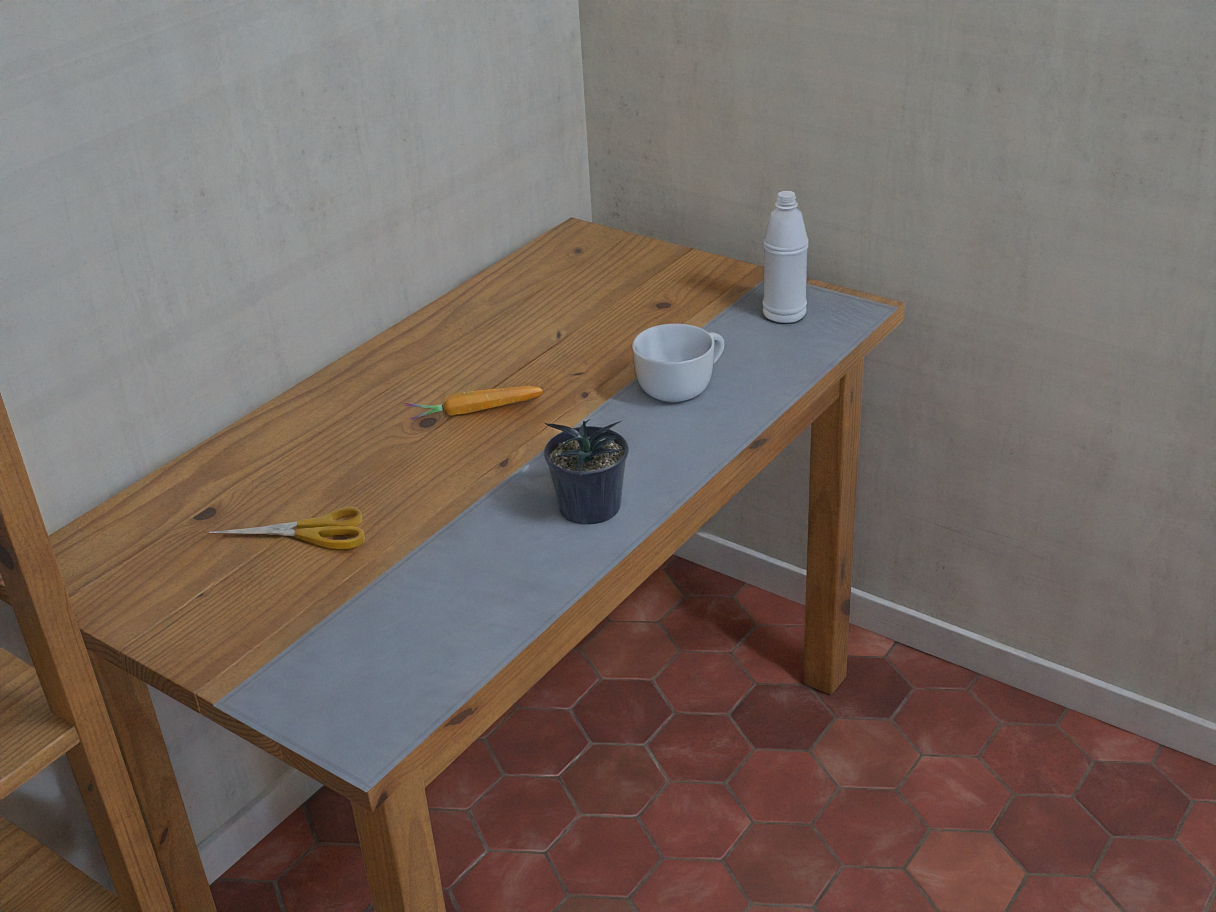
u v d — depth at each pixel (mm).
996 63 2046
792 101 2277
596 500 1744
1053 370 2231
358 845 2349
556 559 1715
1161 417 2161
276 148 1976
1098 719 2494
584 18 2441
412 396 2052
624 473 1860
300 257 2073
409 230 2249
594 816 2375
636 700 2596
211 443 1974
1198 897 2176
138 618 1664
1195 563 2247
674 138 2450
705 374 1968
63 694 1378
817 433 2300
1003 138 2095
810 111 2266
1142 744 2443
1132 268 2074
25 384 1756
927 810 2346
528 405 2015
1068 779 2386
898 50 2126
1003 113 2076
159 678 1587
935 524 2519
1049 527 2378
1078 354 2192
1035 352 2235
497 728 2558
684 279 2316
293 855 2335
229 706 1531
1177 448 2170
